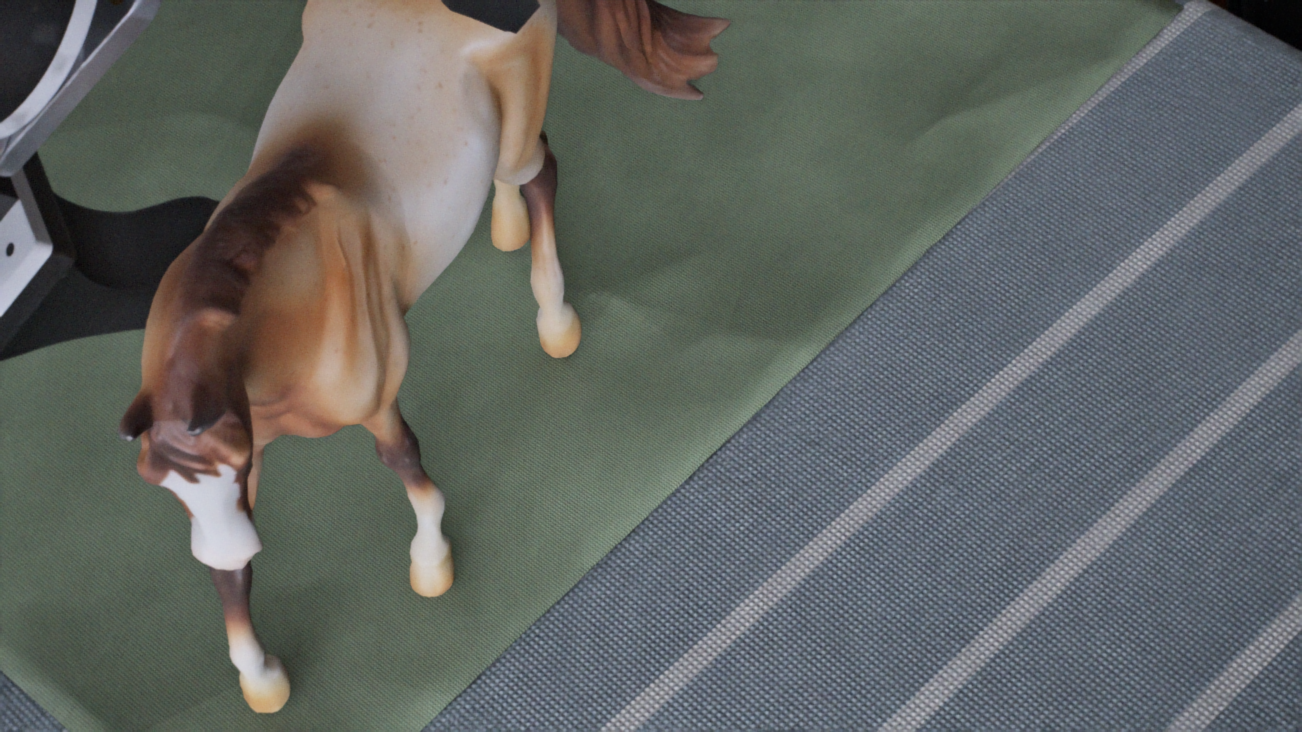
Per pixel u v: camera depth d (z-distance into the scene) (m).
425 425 0.625
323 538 0.607
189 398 0.444
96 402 0.641
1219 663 0.559
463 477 0.613
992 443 0.603
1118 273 0.632
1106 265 0.634
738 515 0.598
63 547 0.613
